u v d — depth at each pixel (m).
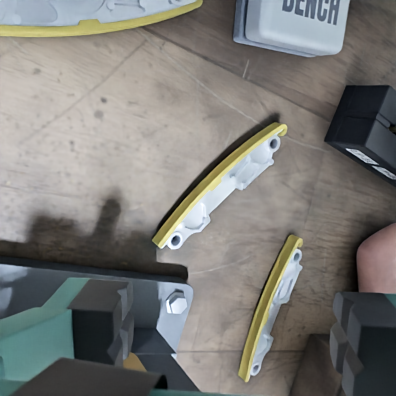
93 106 0.203
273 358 0.321
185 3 0.207
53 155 0.199
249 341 0.296
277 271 0.291
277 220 0.287
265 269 0.293
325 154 0.297
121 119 0.212
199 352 0.279
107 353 0.079
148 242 0.238
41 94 0.190
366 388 0.077
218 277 0.271
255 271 0.288
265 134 0.254
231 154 0.251
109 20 0.189
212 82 0.235
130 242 0.232
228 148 0.252
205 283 0.267
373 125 0.263
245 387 0.312
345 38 0.281
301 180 0.291
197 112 0.235
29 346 0.070
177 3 0.204
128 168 0.221
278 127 0.255
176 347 0.252
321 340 0.328
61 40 0.189
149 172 0.228
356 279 0.354
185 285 0.244
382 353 0.075
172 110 0.226
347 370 0.081
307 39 0.226
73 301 0.080
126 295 0.088
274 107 0.263
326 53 0.243
